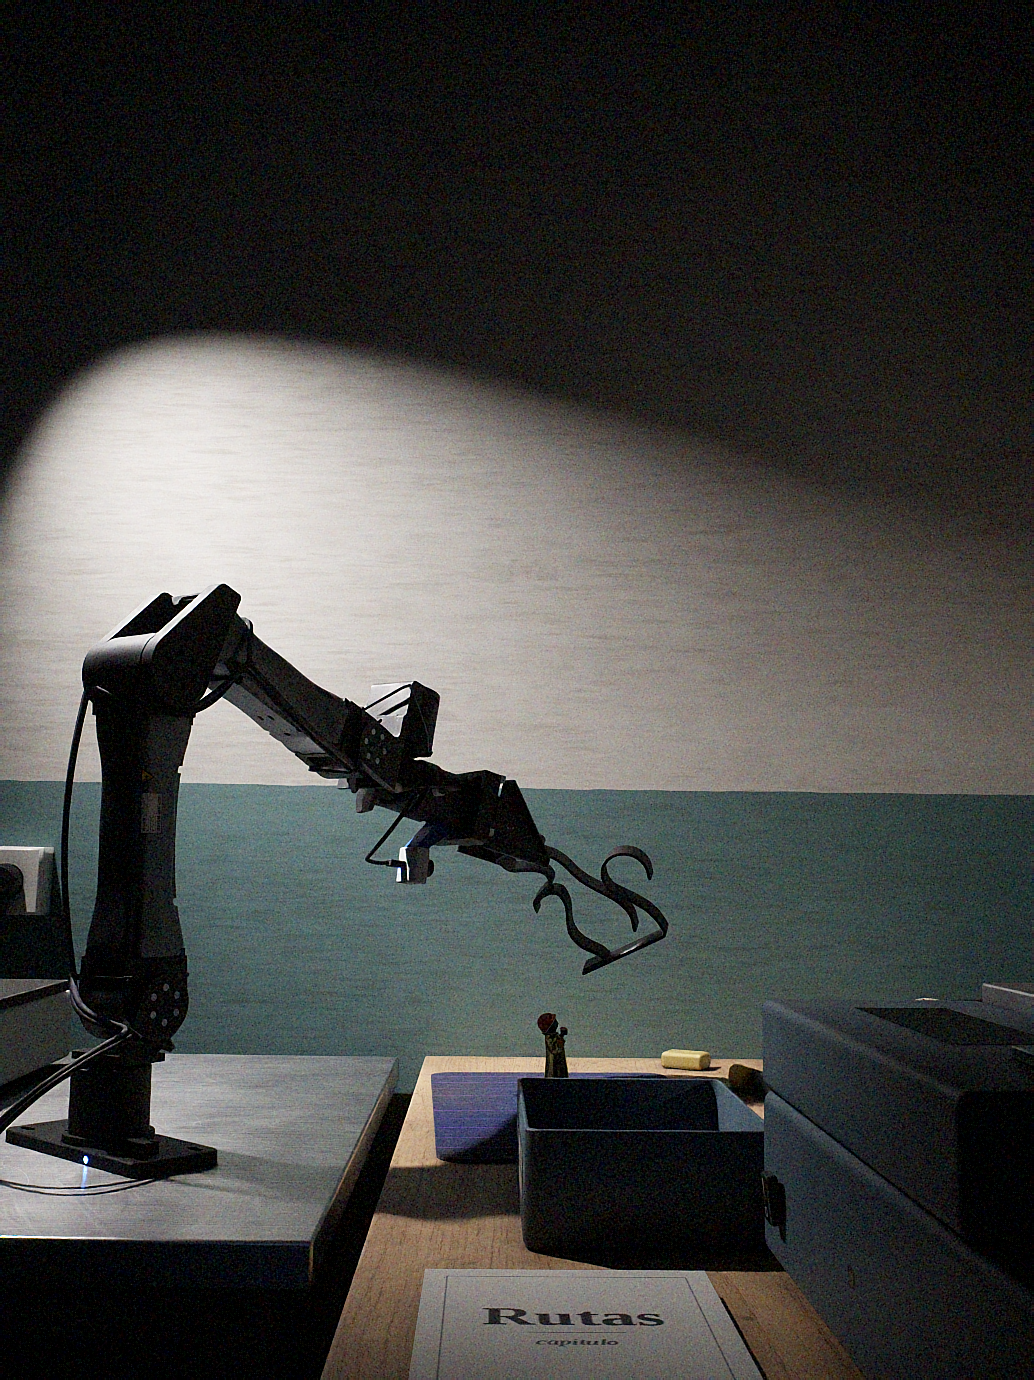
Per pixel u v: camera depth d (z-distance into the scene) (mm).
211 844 1613
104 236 1715
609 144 1744
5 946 1593
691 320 1714
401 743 1299
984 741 1647
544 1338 597
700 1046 1592
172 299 1705
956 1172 446
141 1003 1016
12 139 1731
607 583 1665
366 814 1622
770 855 1624
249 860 1612
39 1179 933
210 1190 911
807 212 1737
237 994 1590
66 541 1660
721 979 1603
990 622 1667
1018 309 1724
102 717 1068
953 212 1740
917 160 1749
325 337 1702
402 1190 920
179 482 1673
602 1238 775
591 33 1765
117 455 1676
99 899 1053
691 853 1622
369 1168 1566
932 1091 472
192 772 1625
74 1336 815
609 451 1688
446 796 1345
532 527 1673
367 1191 1511
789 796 1634
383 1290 701
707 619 1661
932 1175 469
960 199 1743
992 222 1740
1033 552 1681
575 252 1723
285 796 1623
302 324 1704
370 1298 687
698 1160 782
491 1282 678
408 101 1748
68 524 1663
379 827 1620
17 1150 1026
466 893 1611
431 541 1668
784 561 1673
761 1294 702
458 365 1700
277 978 1593
